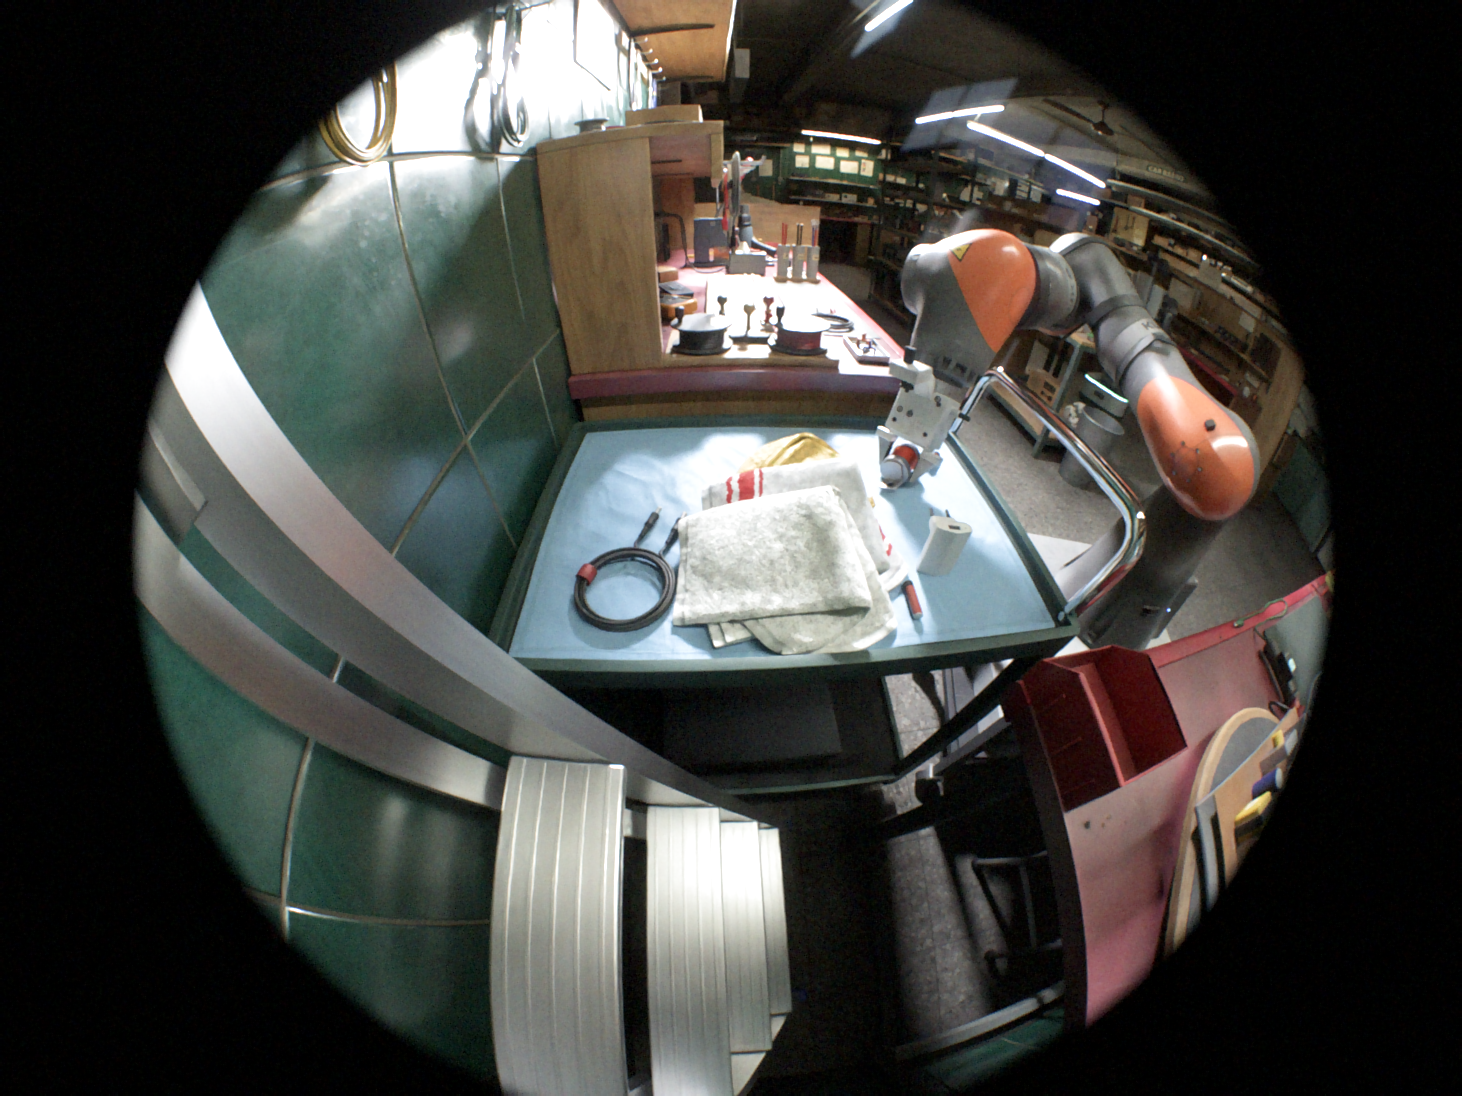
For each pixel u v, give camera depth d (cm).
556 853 19.0
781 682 36.5
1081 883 19.0
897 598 40.9
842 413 69.2
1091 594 34.4
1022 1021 38.5
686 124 36.1
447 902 22.1
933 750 63.8
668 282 102.4
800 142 483.2
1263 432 152.3
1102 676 30.9
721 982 26.5
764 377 63.0
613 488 52.6
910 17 119.0
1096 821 22.2
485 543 38.8
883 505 50.6
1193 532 41.1
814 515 38.2
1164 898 14.7
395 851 18.9
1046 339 363.8
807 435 51.1
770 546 38.4
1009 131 353.2
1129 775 24.0
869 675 36.7
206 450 5.1
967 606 40.0
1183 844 16.2
